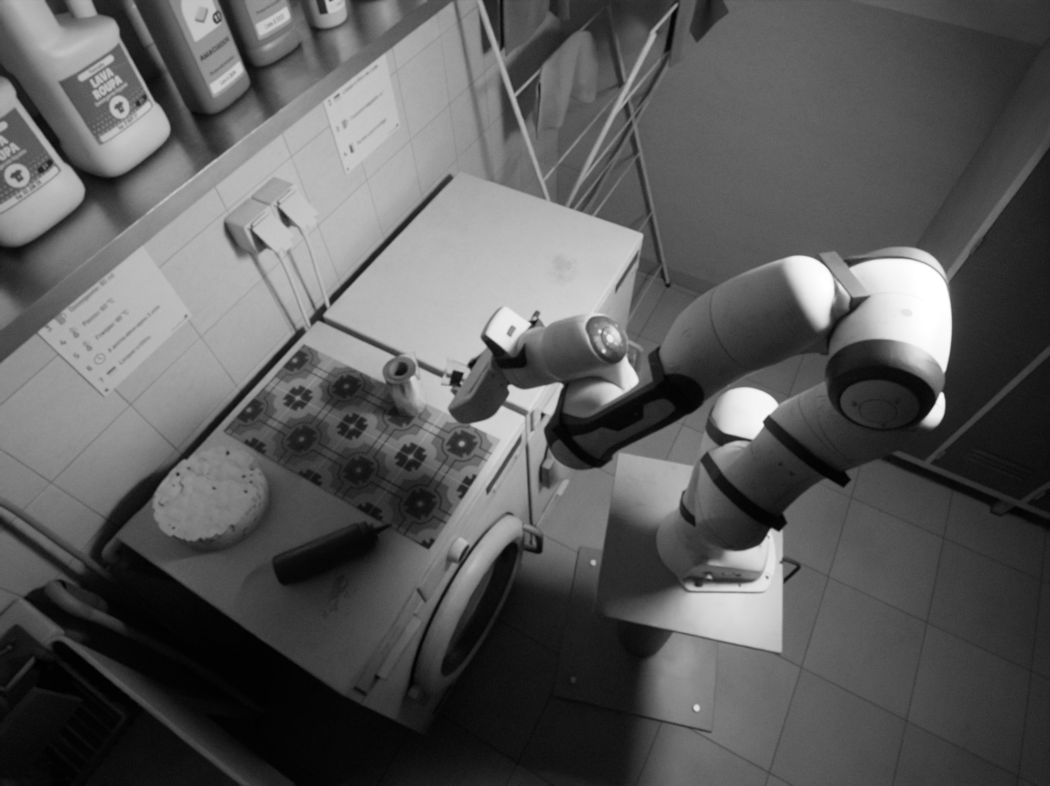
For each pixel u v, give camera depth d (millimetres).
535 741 1669
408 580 1076
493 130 1883
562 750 1655
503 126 1928
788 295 613
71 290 683
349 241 1487
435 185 1722
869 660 1756
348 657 1006
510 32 1544
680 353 708
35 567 1061
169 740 1186
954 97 1581
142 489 1215
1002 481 1833
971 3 1415
